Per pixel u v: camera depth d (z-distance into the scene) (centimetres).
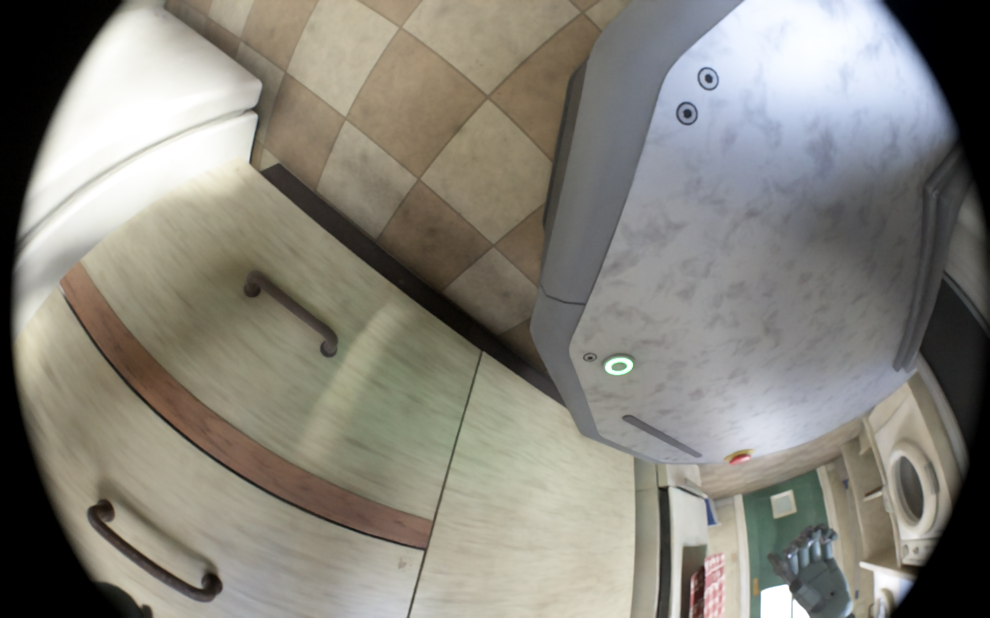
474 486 30.6
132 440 7.4
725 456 25.8
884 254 5.6
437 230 40.8
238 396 17.1
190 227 17.1
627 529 48.3
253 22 15.7
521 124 28.1
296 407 20.9
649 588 38.0
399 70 24.3
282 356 21.9
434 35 21.1
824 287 8.6
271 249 24.7
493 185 34.3
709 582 35.1
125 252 10.3
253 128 26.1
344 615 12.8
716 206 8.2
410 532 22.2
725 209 8.2
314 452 20.2
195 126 16.0
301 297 25.8
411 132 30.3
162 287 13.6
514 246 40.5
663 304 12.1
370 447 24.5
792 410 16.8
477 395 38.4
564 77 23.2
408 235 42.2
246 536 11.7
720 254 9.5
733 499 168.3
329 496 18.9
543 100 25.6
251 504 13.6
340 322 28.4
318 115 28.6
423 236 41.9
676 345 13.8
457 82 25.2
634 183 8.6
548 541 33.3
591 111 7.6
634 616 34.5
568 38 19.8
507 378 44.5
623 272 11.4
